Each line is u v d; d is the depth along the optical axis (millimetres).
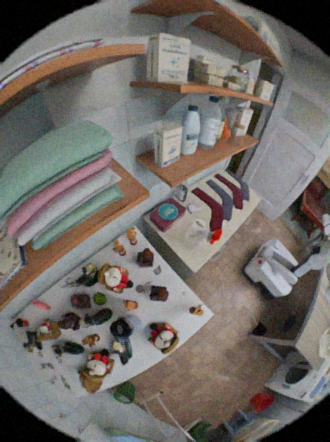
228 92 278
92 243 722
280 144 1239
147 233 1064
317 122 650
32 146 168
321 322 528
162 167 499
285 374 596
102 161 229
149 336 569
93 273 605
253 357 1018
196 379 928
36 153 153
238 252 1732
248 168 1839
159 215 804
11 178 126
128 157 518
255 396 608
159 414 596
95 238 714
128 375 437
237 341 1161
